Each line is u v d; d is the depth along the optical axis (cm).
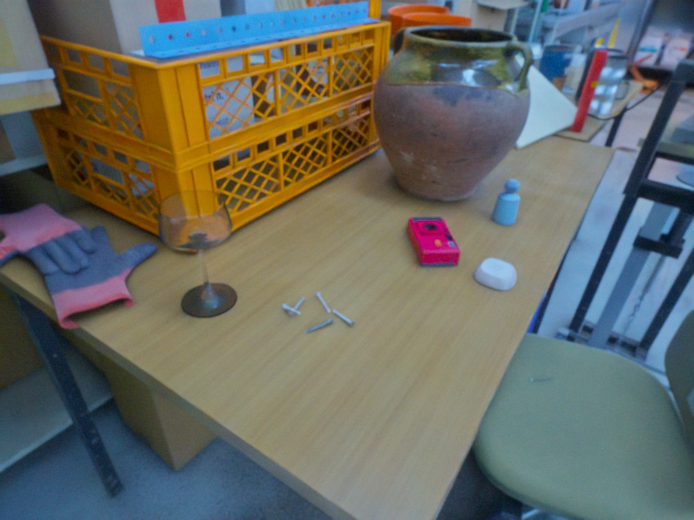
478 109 76.1
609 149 121.6
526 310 65.8
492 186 100.2
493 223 86.5
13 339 123.4
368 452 46.4
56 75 71.5
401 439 47.8
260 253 75.4
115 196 79.6
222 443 127.9
